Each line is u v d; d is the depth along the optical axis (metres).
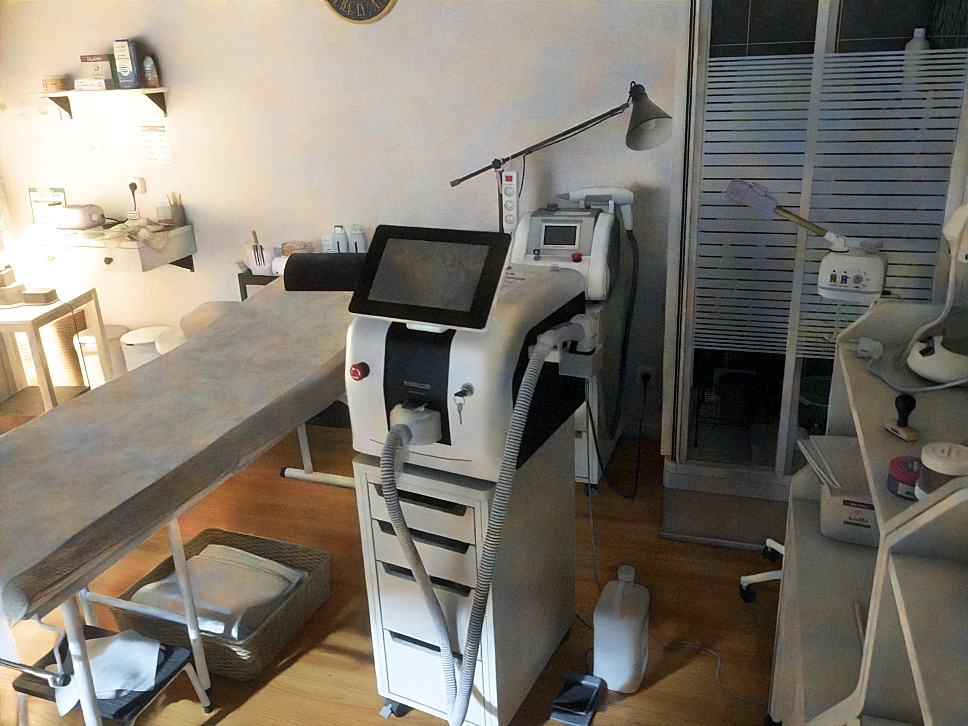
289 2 3.383
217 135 3.701
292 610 2.414
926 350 1.357
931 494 0.916
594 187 3.077
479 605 1.589
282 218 3.749
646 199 3.223
